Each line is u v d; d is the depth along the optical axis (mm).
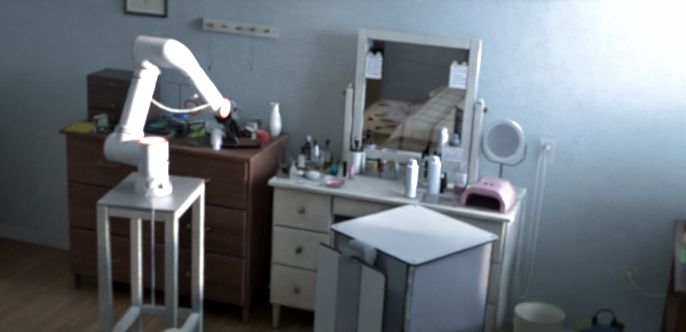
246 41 4697
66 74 5078
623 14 4107
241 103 4797
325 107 4659
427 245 3361
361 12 4473
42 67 5113
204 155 4379
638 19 4093
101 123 4590
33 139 5258
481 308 3550
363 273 3256
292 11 4579
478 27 4318
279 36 4635
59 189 5294
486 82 4375
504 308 4425
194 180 4063
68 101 5119
